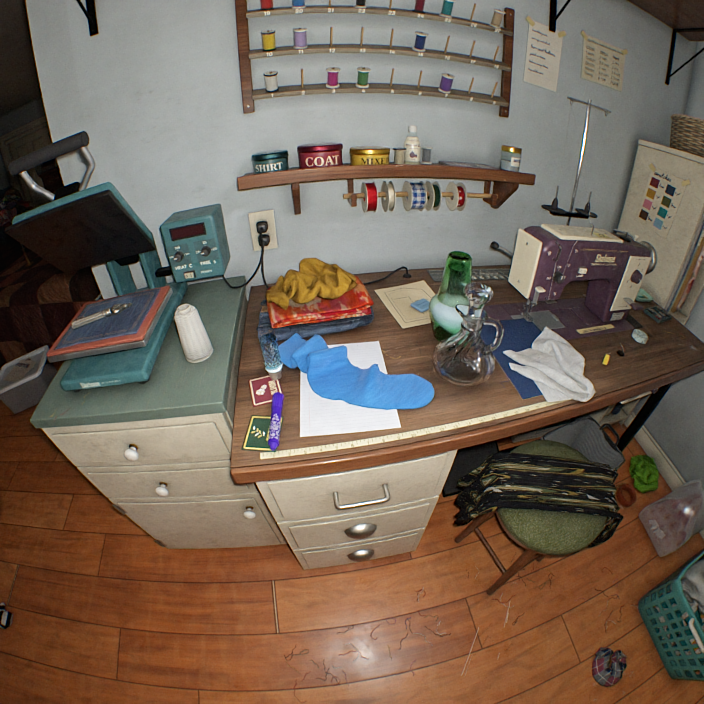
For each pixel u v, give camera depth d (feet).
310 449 1.725
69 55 1.453
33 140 9.069
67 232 1.526
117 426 1.821
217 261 2.323
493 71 2.191
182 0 1.467
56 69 1.482
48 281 5.393
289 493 1.916
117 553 3.190
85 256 1.830
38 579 2.635
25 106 7.860
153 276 2.449
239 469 1.624
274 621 2.795
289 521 2.230
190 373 2.006
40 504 3.509
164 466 2.143
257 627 2.726
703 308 2.917
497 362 2.215
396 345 2.387
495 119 2.498
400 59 2.091
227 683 2.199
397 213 3.013
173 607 2.785
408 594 3.031
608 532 2.156
